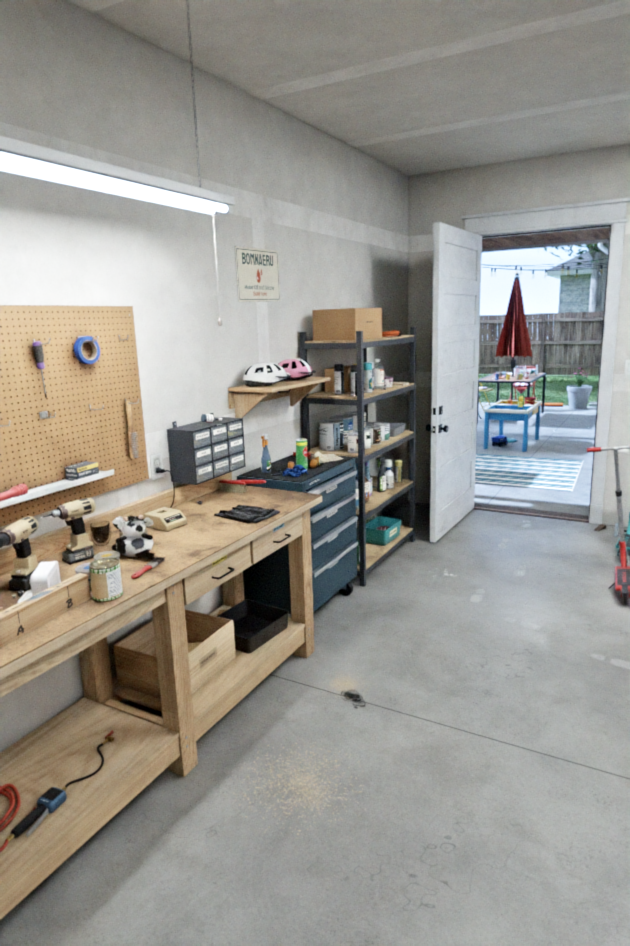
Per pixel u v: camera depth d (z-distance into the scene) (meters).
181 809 2.361
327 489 3.653
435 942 1.829
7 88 2.216
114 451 2.767
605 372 5.102
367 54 2.970
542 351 18.001
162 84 2.865
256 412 3.762
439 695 3.021
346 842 2.188
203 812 2.343
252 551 2.822
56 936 1.883
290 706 2.971
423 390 5.908
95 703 2.689
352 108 3.724
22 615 1.850
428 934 1.853
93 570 2.052
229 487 3.415
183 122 3.005
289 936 1.860
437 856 2.120
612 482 5.277
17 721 2.476
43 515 2.500
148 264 2.884
